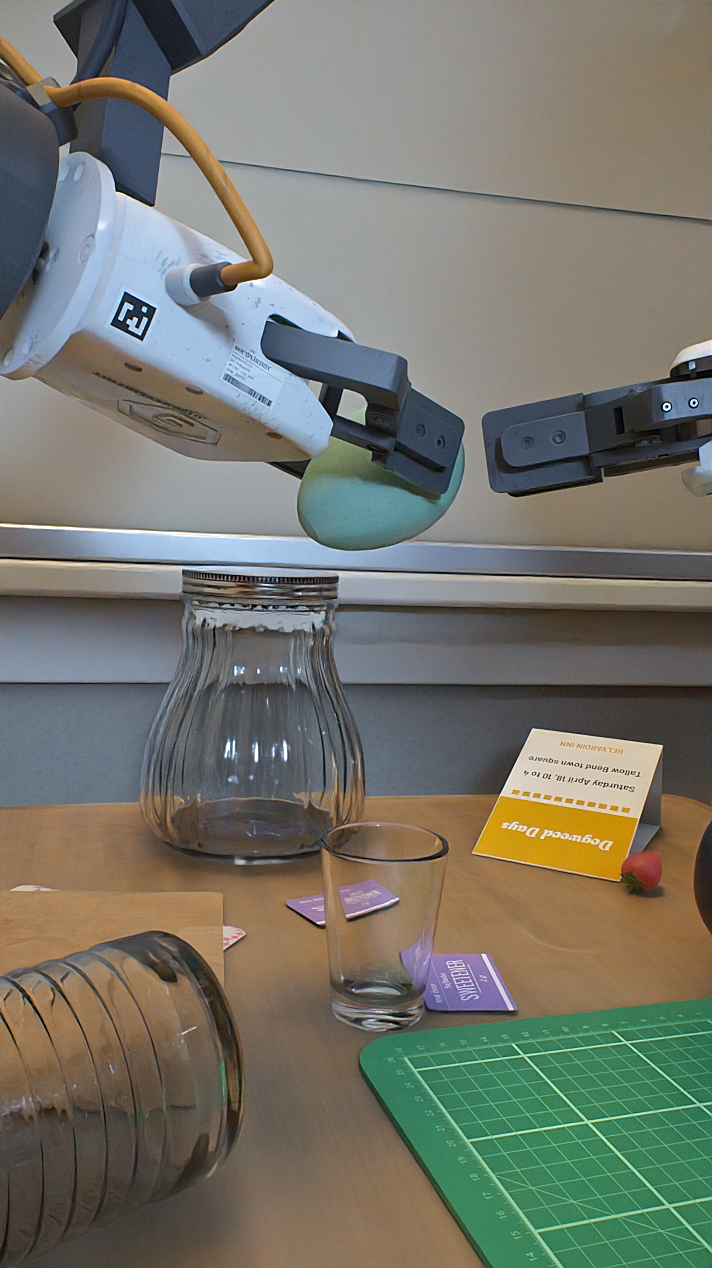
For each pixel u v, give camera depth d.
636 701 0.991
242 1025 0.472
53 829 0.746
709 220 0.911
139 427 0.409
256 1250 0.330
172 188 0.804
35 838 0.725
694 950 0.582
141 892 0.623
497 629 0.934
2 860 0.678
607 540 0.924
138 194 0.353
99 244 0.319
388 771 0.940
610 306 0.899
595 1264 0.326
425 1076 0.429
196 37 0.337
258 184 0.819
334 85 0.822
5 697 0.854
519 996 0.513
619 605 0.920
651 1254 0.332
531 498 0.902
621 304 0.901
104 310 0.317
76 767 0.874
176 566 0.827
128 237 0.318
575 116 0.871
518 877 0.686
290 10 0.809
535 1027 0.475
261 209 0.821
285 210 0.826
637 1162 0.379
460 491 0.886
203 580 0.675
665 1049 0.462
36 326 0.333
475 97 0.849
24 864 0.672
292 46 0.812
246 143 0.812
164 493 0.828
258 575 0.662
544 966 0.550
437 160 0.848
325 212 0.833
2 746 0.858
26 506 0.805
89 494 0.815
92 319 0.317
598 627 0.957
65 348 0.335
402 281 0.854
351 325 0.848
